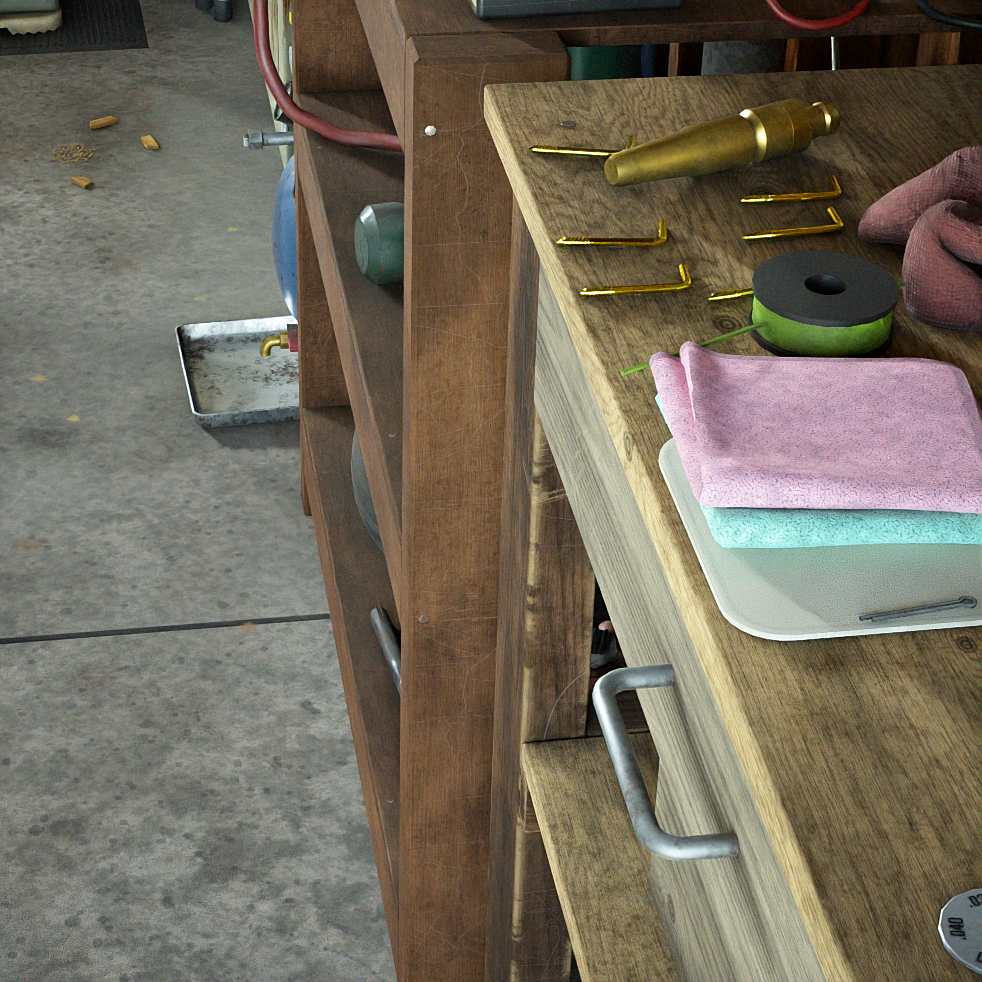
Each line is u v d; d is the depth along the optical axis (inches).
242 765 78.45
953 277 38.40
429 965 64.87
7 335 102.59
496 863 56.78
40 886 73.23
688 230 41.68
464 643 58.80
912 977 26.14
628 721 52.34
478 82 50.38
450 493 56.20
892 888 27.35
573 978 70.51
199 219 112.65
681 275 39.96
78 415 97.10
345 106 80.32
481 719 60.27
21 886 73.20
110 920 72.04
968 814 28.51
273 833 75.62
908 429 34.59
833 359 36.59
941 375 36.02
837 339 37.48
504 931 56.24
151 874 73.83
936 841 28.07
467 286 53.12
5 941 71.15
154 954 70.86
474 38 51.00
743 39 52.52
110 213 112.92
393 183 75.30
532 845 53.43
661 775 45.84
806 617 31.65
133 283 106.98
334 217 73.12
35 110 122.83
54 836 75.20
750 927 32.22
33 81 126.01
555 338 43.68
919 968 26.26
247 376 99.99
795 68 87.21
